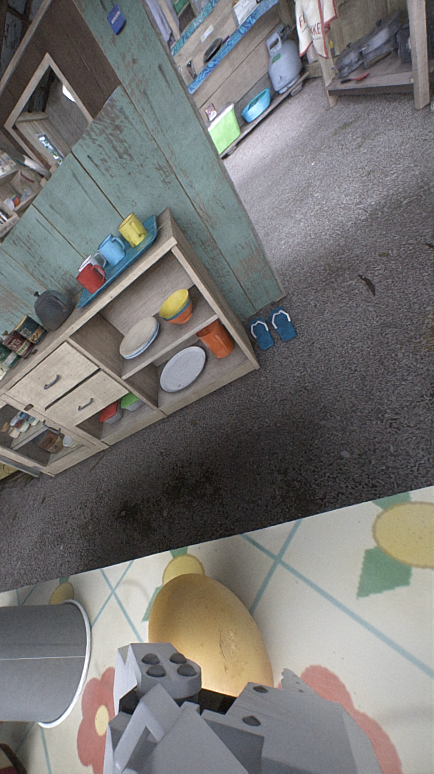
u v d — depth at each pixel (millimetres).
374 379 974
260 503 999
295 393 1145
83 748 211
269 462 1059
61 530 1673
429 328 946
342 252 1400
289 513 921
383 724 132
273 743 64
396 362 957
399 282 1110
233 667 140
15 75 3617
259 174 2648
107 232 1236
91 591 289
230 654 143
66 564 1485
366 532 173
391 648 142
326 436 976
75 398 1443
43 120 5663
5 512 2294
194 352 1607
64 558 1521
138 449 1612
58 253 1296
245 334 1471
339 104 2337
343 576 168
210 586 172
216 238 1263
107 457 1770
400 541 161
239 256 1323
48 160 4933
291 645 167
